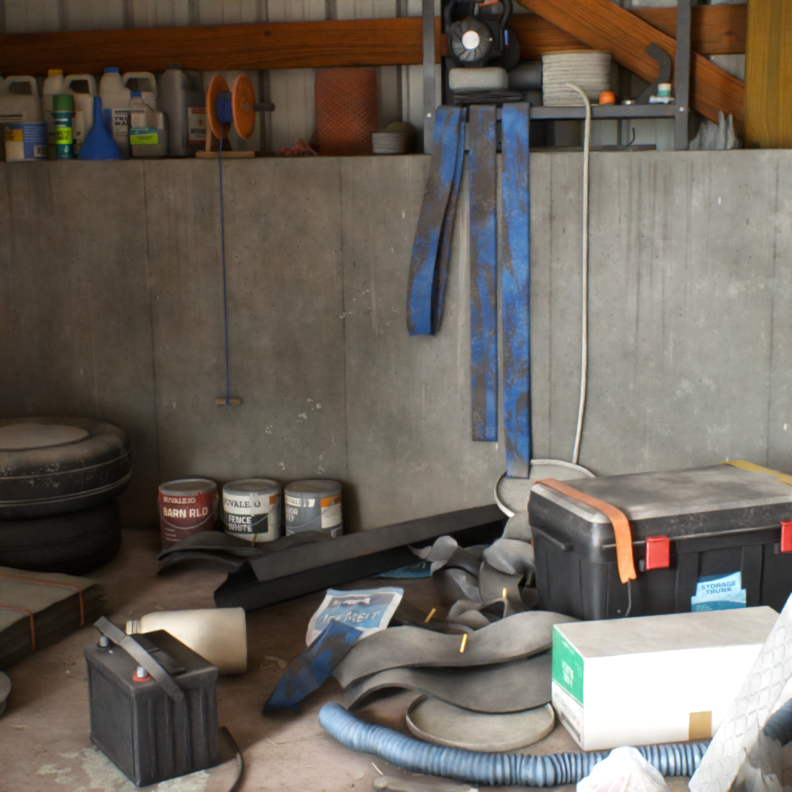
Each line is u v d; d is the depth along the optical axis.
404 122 3.990
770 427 3.664
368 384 3.904
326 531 3.830
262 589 3.388
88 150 3.993
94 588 3.332
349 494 3.979
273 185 3.861
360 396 3.916
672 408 3.715
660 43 3.855
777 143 3.736
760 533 2.974
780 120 3.723
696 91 3.856
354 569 3.548
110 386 4.093
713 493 3.020
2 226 4.079
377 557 3.599
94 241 4.019
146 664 2.407
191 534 3.860
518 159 3.685
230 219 3.909
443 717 2.706
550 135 4.066
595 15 3.881
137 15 4.274
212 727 2.489
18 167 4.032
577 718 2.574
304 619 3.310
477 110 3.699
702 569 2.949
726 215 3.590
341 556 3.285
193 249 3.952
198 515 3.858
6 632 3.025
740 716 2.287
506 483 3.742
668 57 3.835
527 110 3.663
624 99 3.860
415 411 3.886
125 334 4.050
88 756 2.562
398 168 3.769
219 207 3.910
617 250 3.672
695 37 3.867
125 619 3.331
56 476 3.539
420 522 3.480
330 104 3.944
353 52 4.100
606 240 3.674
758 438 3.677
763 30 3.691
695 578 2.941
